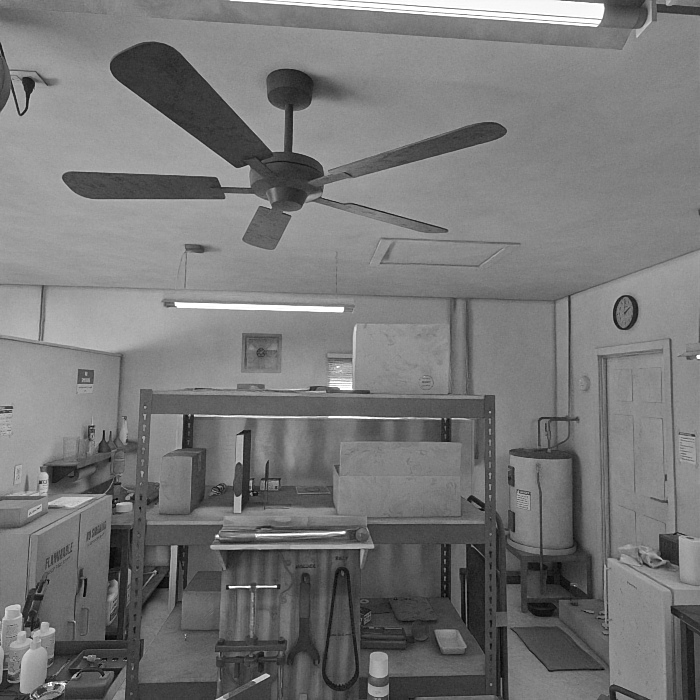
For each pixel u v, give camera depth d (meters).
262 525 1.602
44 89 1.549
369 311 4.908
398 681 1.682
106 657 1.946
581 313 4.545
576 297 4.640
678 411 3.306
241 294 4.829
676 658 2.576
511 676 3.262
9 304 4.664
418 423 2.372
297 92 1.447
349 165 1.272
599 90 1.504
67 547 2.720
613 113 1.627
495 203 2.433
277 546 1.414
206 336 4.775
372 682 1.536
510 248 3.153
